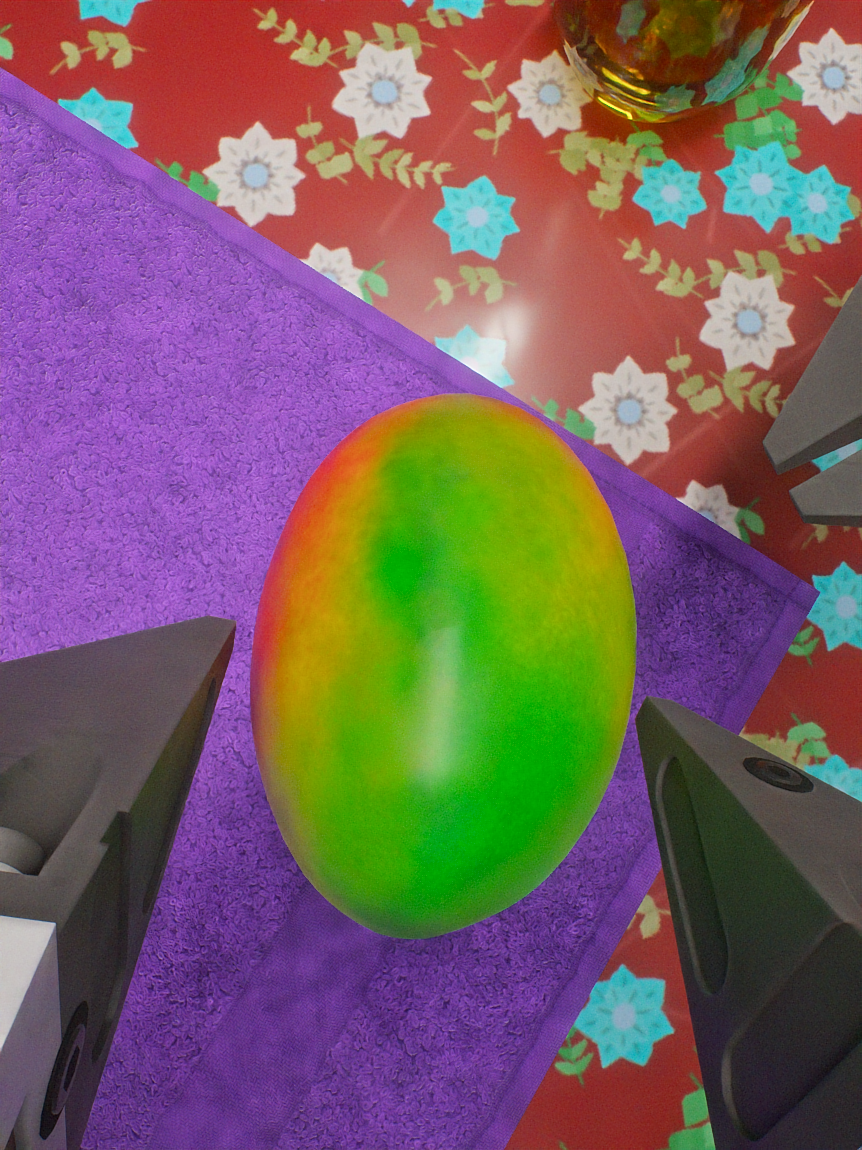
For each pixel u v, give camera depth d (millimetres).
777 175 281
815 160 283
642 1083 242
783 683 260
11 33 268
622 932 243
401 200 270
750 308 275
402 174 271
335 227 267
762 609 258
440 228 270
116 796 64
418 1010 236
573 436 260
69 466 248
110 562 245
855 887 77
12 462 247
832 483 107
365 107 273
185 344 255
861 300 104
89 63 268
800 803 91
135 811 65
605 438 265
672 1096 242
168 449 250
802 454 112
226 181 267
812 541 266
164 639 99
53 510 246
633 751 249
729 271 276
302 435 254
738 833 87
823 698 260
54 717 74
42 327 252
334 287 261
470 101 276
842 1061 66
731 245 277
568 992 240
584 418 266
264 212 266
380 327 260
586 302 271
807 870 76
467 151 274
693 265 275
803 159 283
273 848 239
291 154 269
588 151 277
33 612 242
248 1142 229
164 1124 228
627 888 244
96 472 248
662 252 275
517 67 279
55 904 51
